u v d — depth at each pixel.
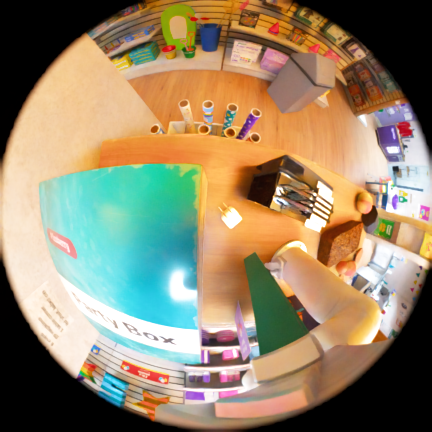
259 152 0.253
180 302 0.088
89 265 0.077
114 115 0.237
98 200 0.068
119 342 0.118
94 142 0.202
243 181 0.263
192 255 0.080
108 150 0.224
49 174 0.084
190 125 0.516
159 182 0.070
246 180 0.263
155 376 0.388
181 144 0.240
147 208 0.072
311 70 0.346
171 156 0.243
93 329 0.128
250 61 0.707
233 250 0.290
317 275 0.169
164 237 0.076
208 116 0.424
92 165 0.220
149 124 0.478
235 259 0.295
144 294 0.085
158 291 0.085
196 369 0.528
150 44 0.395
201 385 0.400
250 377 0.108
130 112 0.309
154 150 0.238
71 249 0.073
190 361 0.131
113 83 0.156
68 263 0.076
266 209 0.277
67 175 0.060
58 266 0.076
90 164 0.212
